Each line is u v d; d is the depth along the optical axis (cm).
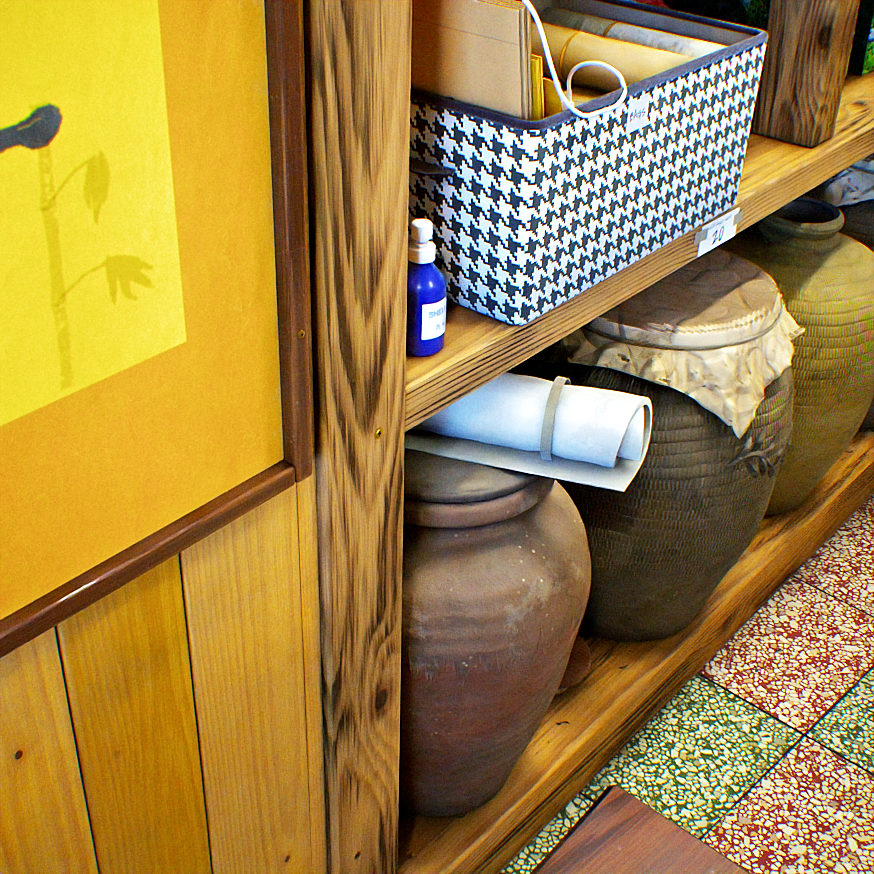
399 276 96.9
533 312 113.7
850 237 189.0
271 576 99.4
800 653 190.9
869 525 218.8
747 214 143.6
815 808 165.8
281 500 96.8
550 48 131.7
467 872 146.2
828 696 183.3
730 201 136.9
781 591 203.1
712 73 122.4
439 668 126.3
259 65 77.6
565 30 132.1
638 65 126.2
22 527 76.5
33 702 84.2
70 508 79.0
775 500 196.8
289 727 109.3
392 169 91.6
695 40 131.2
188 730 98.5
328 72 83.0
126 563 82.9
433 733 133.6
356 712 115.9
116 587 82.9
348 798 120.6
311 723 112.2
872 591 203.7
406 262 97.0
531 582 126.2
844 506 214.9
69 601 80.0
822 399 181.2
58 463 76.9
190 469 86.2
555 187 108.4
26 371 72.5
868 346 179.2
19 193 67.8
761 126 157.7
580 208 113.0
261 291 85.2
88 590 81.0
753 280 157.2
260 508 95.2
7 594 77.6
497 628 125.2
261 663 102.6
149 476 83.4
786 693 183.6
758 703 181.7
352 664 112.3
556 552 129.0
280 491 92.6
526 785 153.1
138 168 73.3
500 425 122.4
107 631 87.2
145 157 73.4
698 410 148.4
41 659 83.3
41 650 83.0
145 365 79.5
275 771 110.2
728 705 181.2
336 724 114.0
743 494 156.4
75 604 80.5
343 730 115.3
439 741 134.6
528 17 99.4
